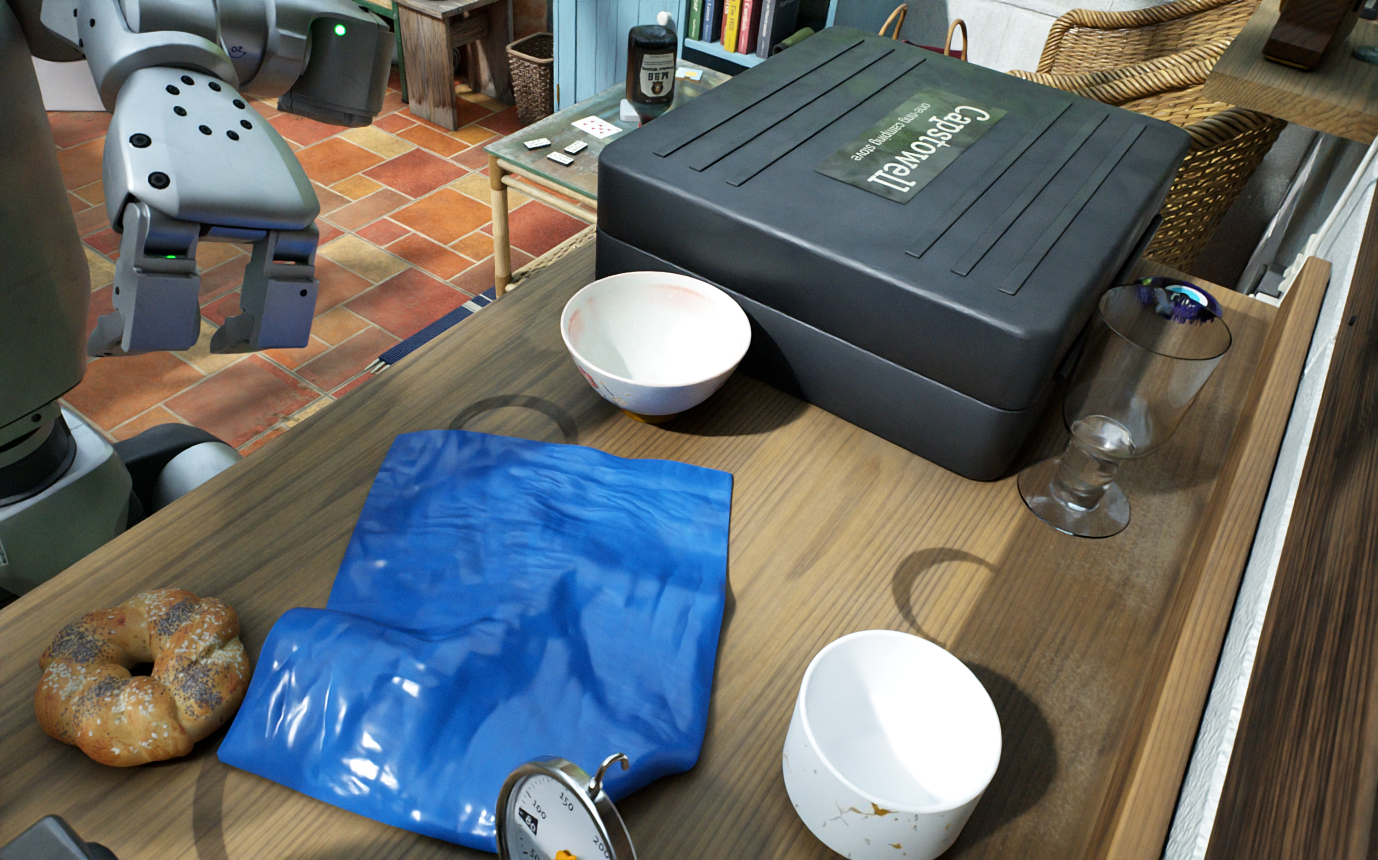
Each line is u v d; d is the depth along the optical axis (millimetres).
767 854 416
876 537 562
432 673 433
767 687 480
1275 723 339
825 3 2592
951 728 435
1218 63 922
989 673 496
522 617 468
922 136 707
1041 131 728
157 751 412
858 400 619
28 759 422
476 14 2895
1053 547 567
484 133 2896
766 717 467
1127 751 447
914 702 449
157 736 411
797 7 2382
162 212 394
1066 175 677
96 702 414
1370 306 549
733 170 643
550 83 2825
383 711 424
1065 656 508
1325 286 727
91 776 419
